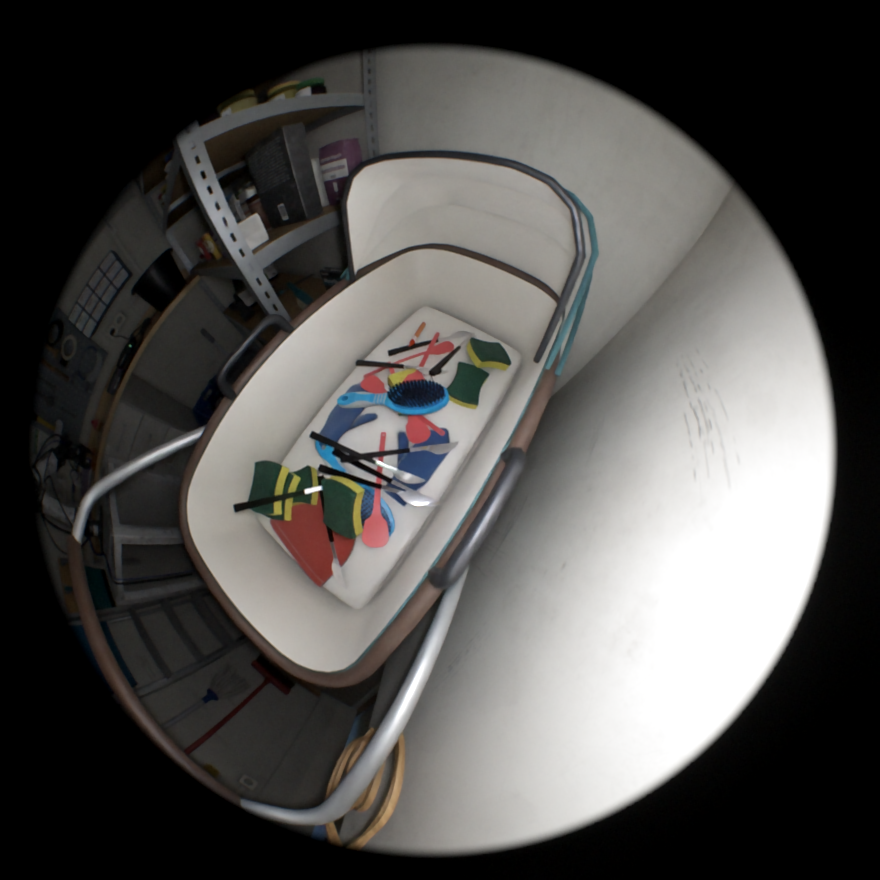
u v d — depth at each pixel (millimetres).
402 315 464
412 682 125
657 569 78
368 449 374
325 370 364
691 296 81
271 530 323
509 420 263
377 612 233
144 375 341
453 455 377
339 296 279
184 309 414
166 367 475
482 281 358
